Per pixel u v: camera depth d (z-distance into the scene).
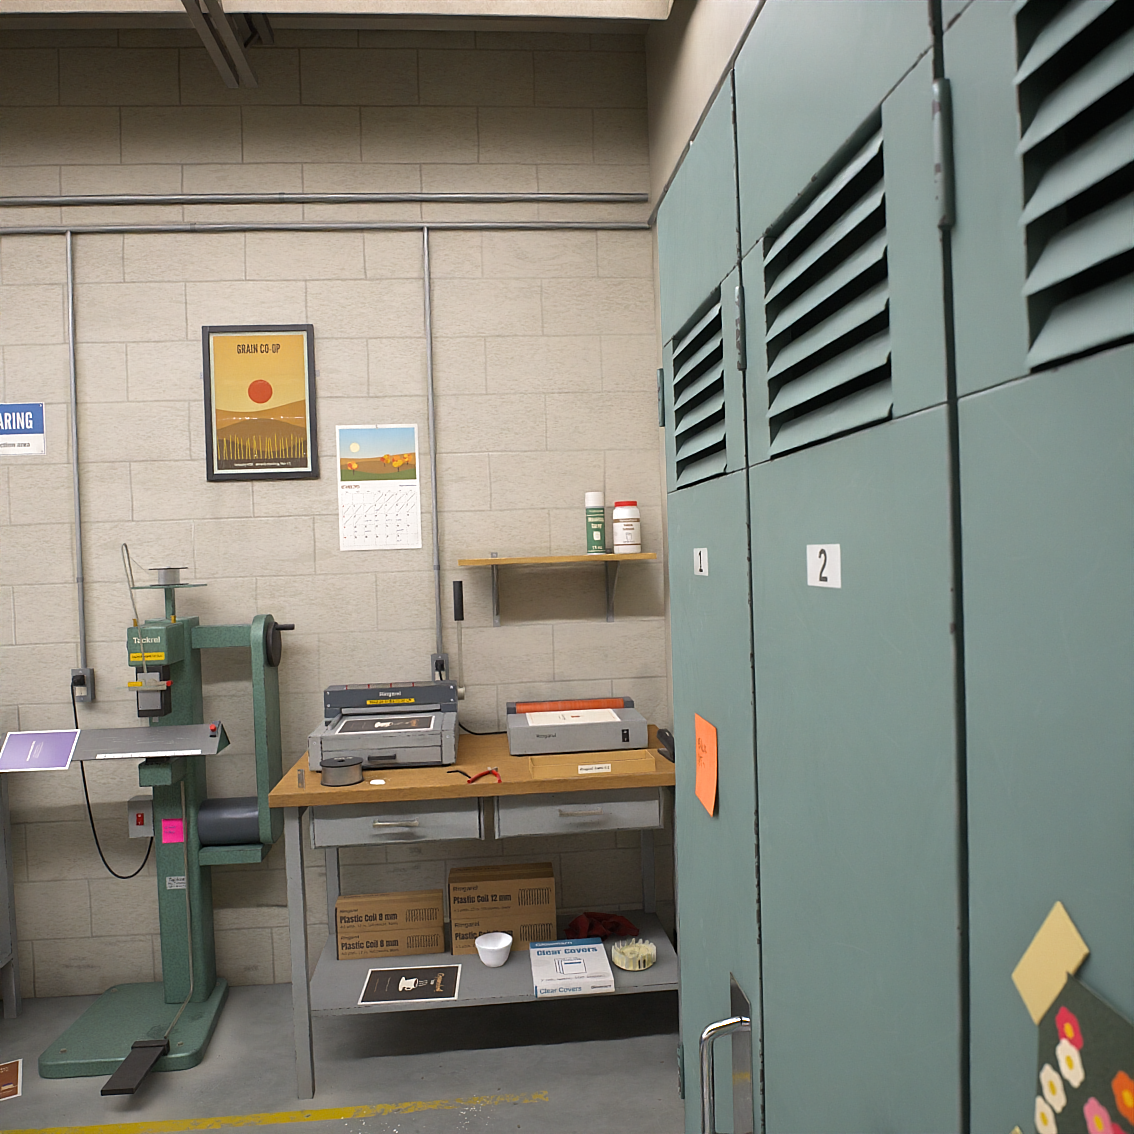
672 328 0.886
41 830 3.030
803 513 0.545
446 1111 2.360
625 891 3.225
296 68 3.076
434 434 3.121
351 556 3.117
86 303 3.021
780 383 0.605
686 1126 0.945
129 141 3.027
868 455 0.451
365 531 3.117
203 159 3.051
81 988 3.049
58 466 3.020
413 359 3.128
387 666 3.134
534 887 2.830
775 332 0.578
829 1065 0.529
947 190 0.360
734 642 0.706
